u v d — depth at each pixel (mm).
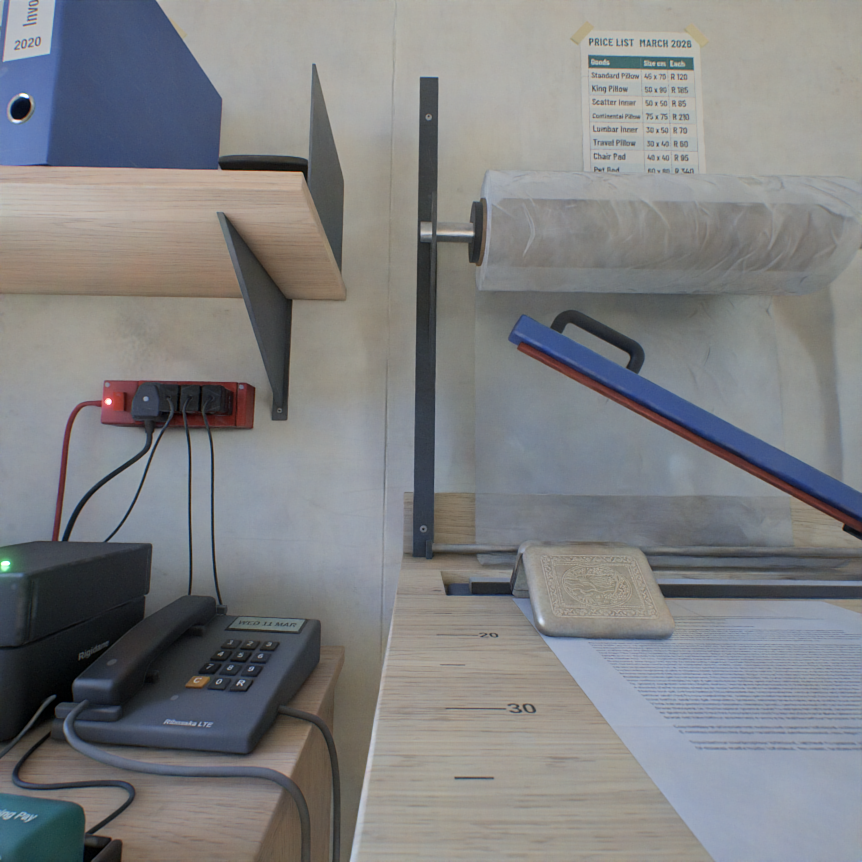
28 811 237
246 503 683
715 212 562
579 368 493
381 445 694
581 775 170
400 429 697
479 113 750
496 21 766
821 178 550
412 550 644
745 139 751
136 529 677
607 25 768
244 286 540
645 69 759
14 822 230
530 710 217
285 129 743
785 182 541
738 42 768
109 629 497
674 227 560
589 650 292
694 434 495
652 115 751
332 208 600
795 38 770
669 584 473
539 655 283
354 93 751
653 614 315
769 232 533
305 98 749
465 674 255
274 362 652
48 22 448
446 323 714
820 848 137
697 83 758
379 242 726
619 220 528
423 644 299
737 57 765
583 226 559
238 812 315
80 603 456
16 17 457
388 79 754
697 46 765
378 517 683
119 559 512
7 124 445
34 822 230
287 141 741
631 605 321
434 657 278
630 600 324
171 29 606
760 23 772
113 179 436
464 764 176
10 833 223
